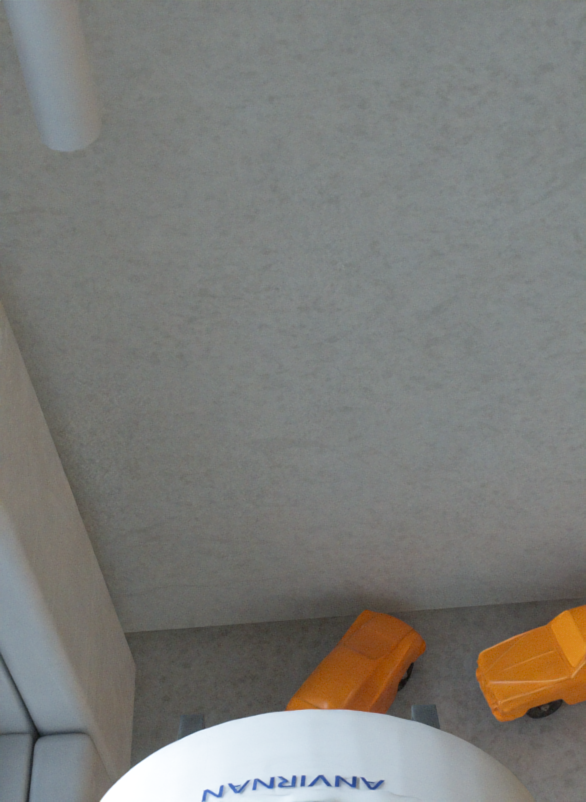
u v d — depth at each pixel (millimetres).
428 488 625
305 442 604
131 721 617
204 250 532
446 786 246
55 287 544
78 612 548
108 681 584
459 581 670
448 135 497
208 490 625
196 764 253
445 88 484
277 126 494
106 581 668
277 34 469
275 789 240
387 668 642
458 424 597
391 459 612
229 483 622
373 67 478
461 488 625
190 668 681
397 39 471
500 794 252
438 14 464
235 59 476
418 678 665
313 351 568
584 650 626
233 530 643
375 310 553
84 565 563
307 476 619
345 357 570
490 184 512
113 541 648
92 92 393
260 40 471
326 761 247
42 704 544
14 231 525
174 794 247
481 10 464
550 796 627
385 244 530
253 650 683
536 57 476
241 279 542
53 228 524
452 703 656
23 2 367
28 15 369
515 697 629
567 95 486
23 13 369
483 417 594
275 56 475
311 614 687
